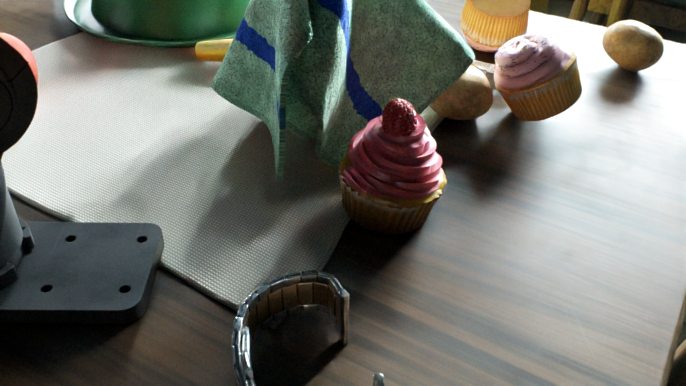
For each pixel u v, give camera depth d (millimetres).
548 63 469
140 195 421
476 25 582
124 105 515
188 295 351
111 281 343
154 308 343
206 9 602
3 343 322
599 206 423
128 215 404
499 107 526
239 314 302
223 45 560
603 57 607
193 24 600
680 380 661
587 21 2673
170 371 311
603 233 401
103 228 377
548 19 680
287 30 357
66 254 359
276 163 424
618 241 395
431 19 454
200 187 429
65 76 552
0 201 304
